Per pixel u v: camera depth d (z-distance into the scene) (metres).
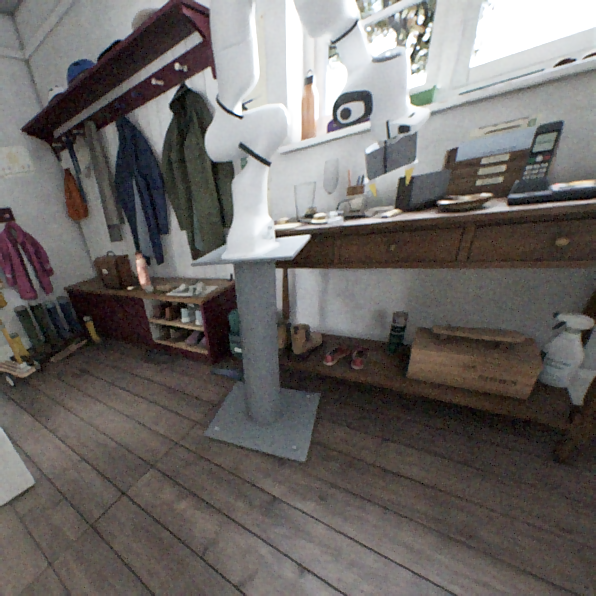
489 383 1.031
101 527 1.029
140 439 1.393
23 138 2.353
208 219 1.732
